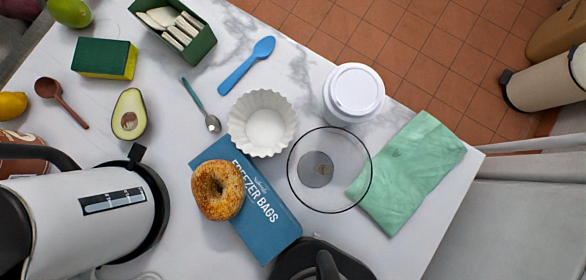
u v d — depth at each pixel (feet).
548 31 4.261
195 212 1.451
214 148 1.334
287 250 1.307
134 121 1.399
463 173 1.454
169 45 1.463
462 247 1.399
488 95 4.552
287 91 1.539
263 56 1.544
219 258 1.415
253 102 1.434
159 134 1.517
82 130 1.529
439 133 1.395
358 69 1.140
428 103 4.551
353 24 4.783
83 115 1.541
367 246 1.409
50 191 0.888
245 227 1.277
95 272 1.416
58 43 1.609
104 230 1.027
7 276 0.942
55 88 1.553
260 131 1.506
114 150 1.508
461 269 1.323
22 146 1.106
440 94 4.570
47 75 1.580
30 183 0.872
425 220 1.423
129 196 1.194
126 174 1.297
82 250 0.943
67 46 1.605
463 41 4.700
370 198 1.379
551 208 1.081
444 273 1.411
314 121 1.511
